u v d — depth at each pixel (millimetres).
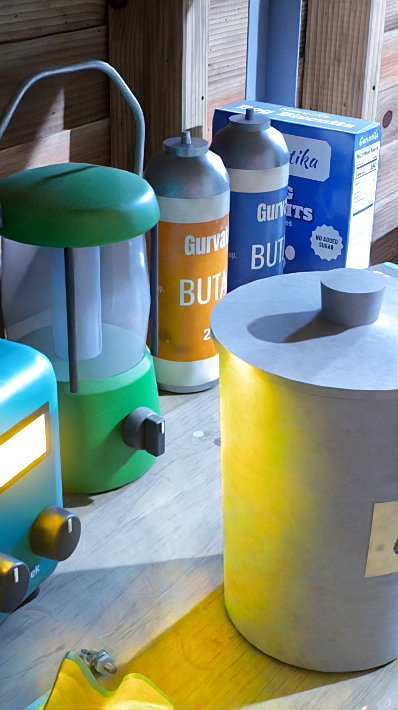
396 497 484
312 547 498
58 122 970
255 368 466
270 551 512
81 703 502
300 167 912
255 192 812
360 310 490
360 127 891
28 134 941
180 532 647
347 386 450
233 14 1164
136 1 950
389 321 506
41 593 593
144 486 693
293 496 489
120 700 489
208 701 521
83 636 562
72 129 982
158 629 567
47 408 529
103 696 514
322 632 522
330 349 480
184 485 695
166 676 536
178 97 962
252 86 1029
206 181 739
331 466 473
